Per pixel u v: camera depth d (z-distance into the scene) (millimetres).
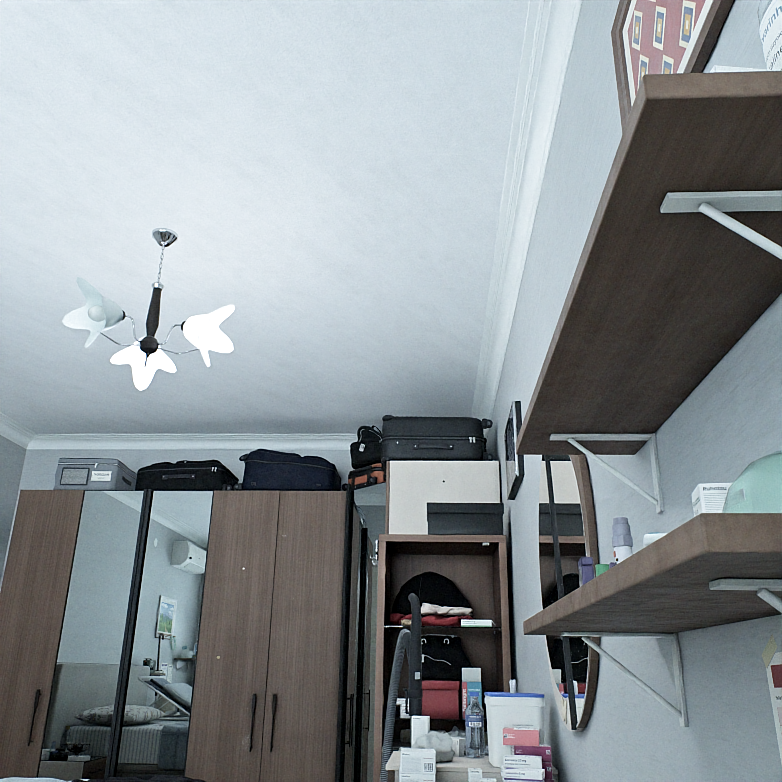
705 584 546
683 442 1088
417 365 4192
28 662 4527
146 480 4966
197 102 2283
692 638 1053
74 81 2210
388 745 2877
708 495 830
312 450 5502
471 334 3799
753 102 520
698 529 418
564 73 2035
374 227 2904
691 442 1054
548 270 2362
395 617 3497
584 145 1793
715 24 926
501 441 4038
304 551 4671
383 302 3489
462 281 3290
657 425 1186
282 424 5233
